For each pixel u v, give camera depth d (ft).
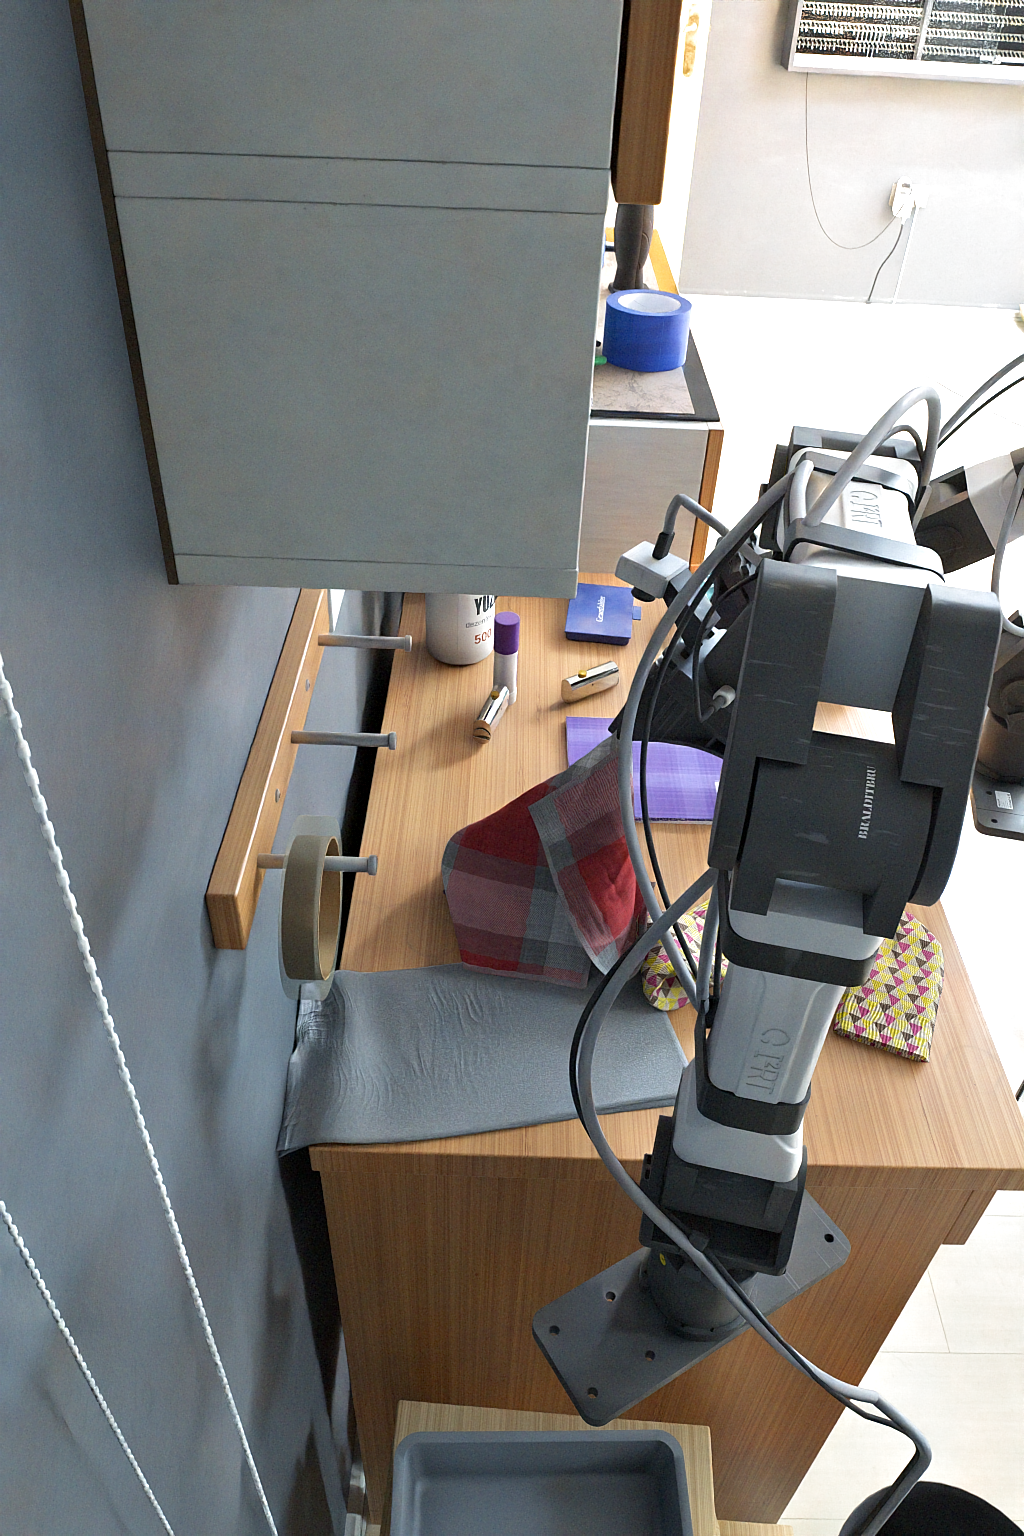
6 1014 1.058
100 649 1.274
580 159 1.183
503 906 2.879
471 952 2.852
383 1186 2.566
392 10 1.099
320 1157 2.456
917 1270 2.791
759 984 1.603
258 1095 2.243
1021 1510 4.207
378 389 1.346
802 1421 3.419
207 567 1.505
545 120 1.160
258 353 1.320
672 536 2.360
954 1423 4.449
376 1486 3.841
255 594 2.054
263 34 1.113
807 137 14.268
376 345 1.312
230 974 1.968
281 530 1.468
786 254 15.189
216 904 1.779
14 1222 1.088
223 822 1.879
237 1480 2.149
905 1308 4.811
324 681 2.887
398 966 2.845
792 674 1.382
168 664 1.536
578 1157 2.447
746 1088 1.745
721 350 14.146
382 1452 3.632
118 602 1.327
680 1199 1.962
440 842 3.203
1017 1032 5.992
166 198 1.214
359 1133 2.451
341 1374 3.750
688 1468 2.901
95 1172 1.314
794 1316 2.960
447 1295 2.907
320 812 2.902
